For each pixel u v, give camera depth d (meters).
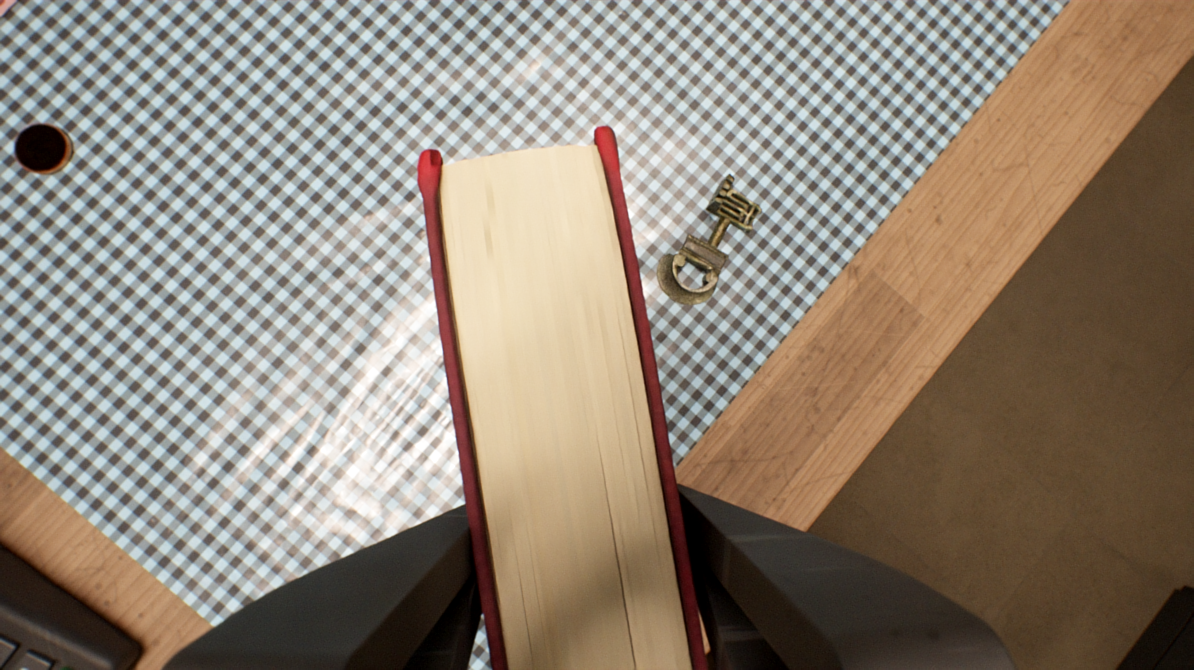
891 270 0.353
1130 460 1.337
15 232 0.316
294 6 0.333
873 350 0.350
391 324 0.329
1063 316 1.340
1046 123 0.365
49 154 0.317
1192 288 1.367
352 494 0.323
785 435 0.344
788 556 0.092
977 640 0.067
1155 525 1.334
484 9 0.341
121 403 0.317
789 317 0.346
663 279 0.339
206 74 0.328
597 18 0.346
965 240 0.357
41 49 0.322
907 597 0.076
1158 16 0.374
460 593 0.114
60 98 0.321
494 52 0.340
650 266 0.341
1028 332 1.332
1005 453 1.315
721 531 0.105
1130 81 0.370
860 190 0.353
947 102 0.360
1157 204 1.370
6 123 0.319
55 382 0.315
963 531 1.300
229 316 0.323
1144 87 0.371
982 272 0.357
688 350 0.341
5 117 0.319
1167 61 0.373
